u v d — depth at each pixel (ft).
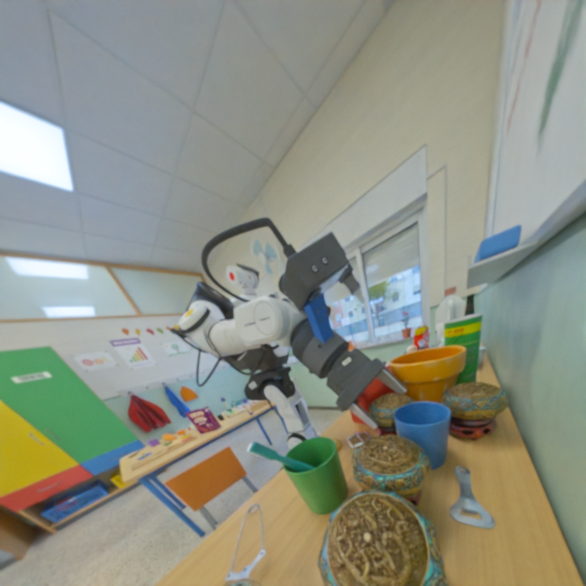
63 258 6.692
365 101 4.036
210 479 3.427
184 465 8.353
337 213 5.364
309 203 5.624
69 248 6.413
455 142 3.680
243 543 0.691
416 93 3.638
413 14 3.251
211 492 3.490
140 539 4.806
